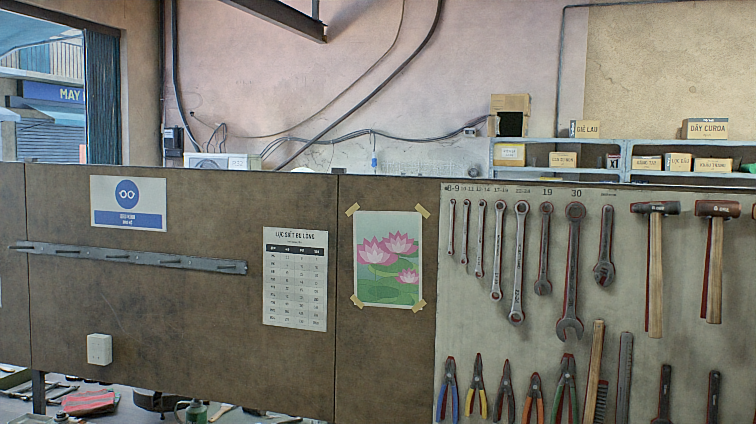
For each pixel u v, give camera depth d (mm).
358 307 1715
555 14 4790
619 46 4661
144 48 5813
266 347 1824
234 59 5750
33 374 2155
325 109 5495
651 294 1405
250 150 5781
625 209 1461
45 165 2040
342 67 5406
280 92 5625
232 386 1876
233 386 1875
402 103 5257
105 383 2567
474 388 1609
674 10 4518
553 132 4874
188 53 5908
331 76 5448
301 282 1765
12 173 2091
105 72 5469
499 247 1550
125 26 5561
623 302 1481
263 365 1833
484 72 5008
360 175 1676
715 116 4493
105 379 2038
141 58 5782
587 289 1506
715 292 1358
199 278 1880
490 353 1600
